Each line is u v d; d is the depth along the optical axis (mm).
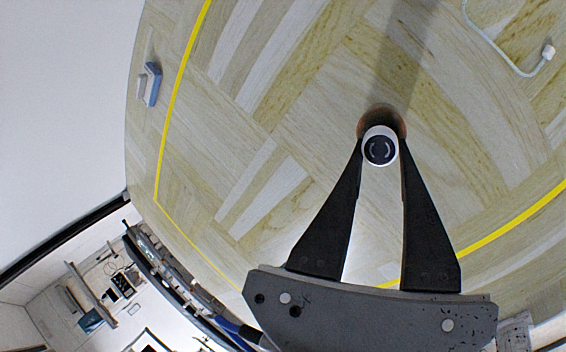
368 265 342
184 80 361
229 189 429
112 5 263
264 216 413
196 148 426
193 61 331
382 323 66
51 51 212
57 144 368
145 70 374
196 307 1267
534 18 81
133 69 435
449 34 153
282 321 80
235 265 578
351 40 211
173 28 319
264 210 405
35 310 1223
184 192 534
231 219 475
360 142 166
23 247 359
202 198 498
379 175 268
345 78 235
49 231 480
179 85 374
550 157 127
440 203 237
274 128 315
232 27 269
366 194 289
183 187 525
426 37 168
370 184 279
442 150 212
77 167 489
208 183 458
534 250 168
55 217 487
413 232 95
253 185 389
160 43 351
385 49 198
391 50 195
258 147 345
